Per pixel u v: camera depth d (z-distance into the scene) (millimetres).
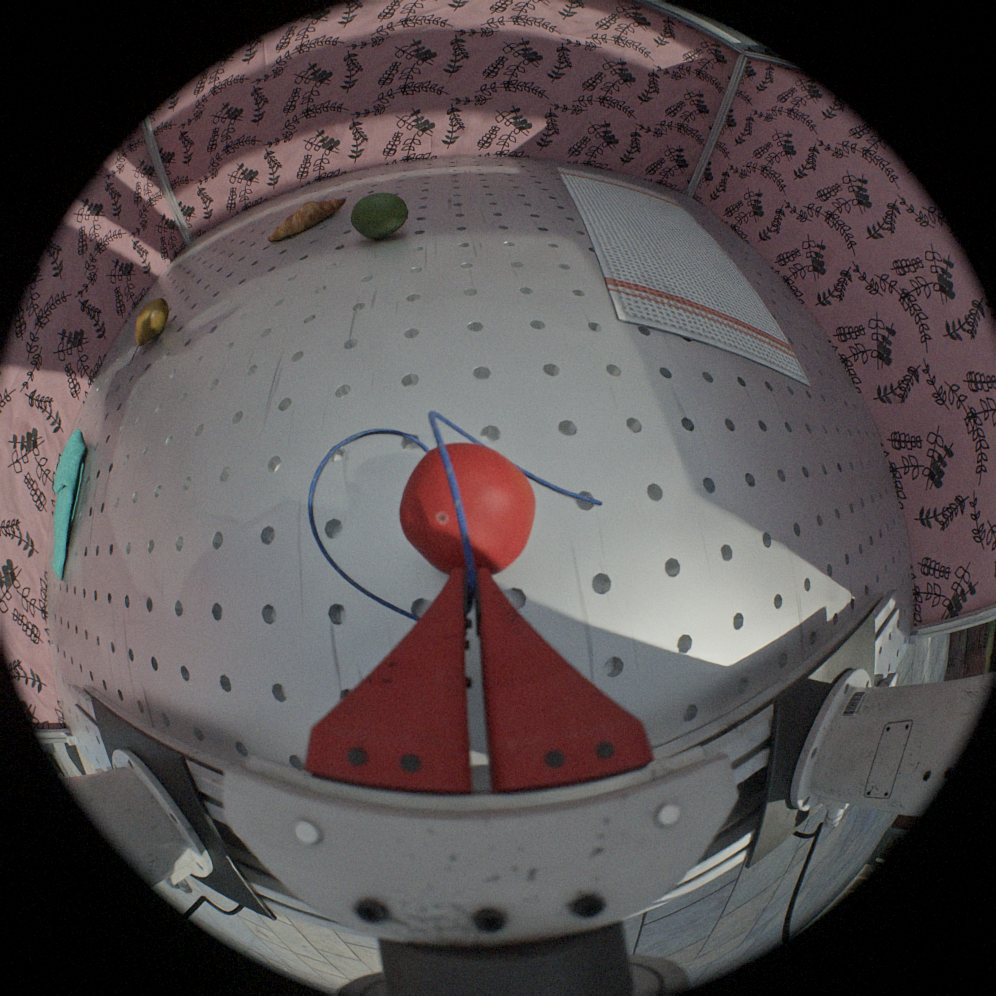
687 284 301
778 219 324
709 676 168
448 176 395
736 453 225
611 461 211
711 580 190
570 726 65
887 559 212
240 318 243
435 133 388
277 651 154
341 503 188
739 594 187
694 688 165
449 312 246
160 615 143
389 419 208
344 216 323
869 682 109
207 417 200
